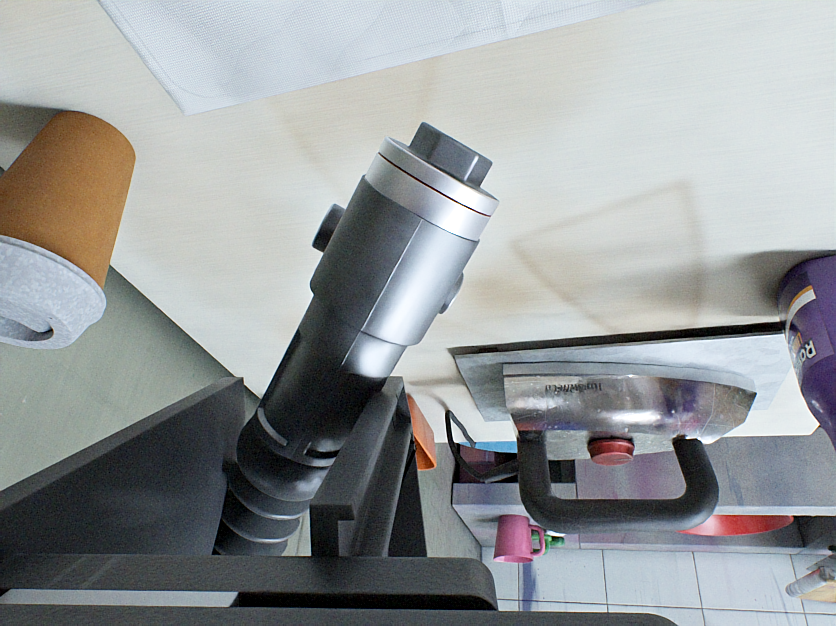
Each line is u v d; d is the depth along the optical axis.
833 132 0.306
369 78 0.297
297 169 0.354
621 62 0.280
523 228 0.386
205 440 0.114
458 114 0.312
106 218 0.313
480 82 0.294
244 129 0.330
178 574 0.059
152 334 0.518
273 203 0.382
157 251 0.435
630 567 2.048
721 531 1.918
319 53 0.286
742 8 0.255
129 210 0.397
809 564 1.927
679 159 0.328
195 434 0.109
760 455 1.585
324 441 0.114
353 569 0.059
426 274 0.099
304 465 0.114
